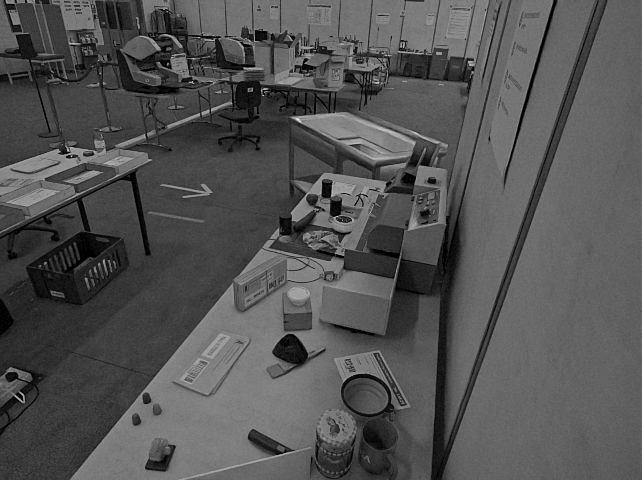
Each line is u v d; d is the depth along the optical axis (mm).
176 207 3903
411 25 12436
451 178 2655
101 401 1986
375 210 1765
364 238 1544
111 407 1959
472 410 798
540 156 655
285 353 1162
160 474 874
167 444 905
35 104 7325
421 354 1222
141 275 2914
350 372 1147
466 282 1188
